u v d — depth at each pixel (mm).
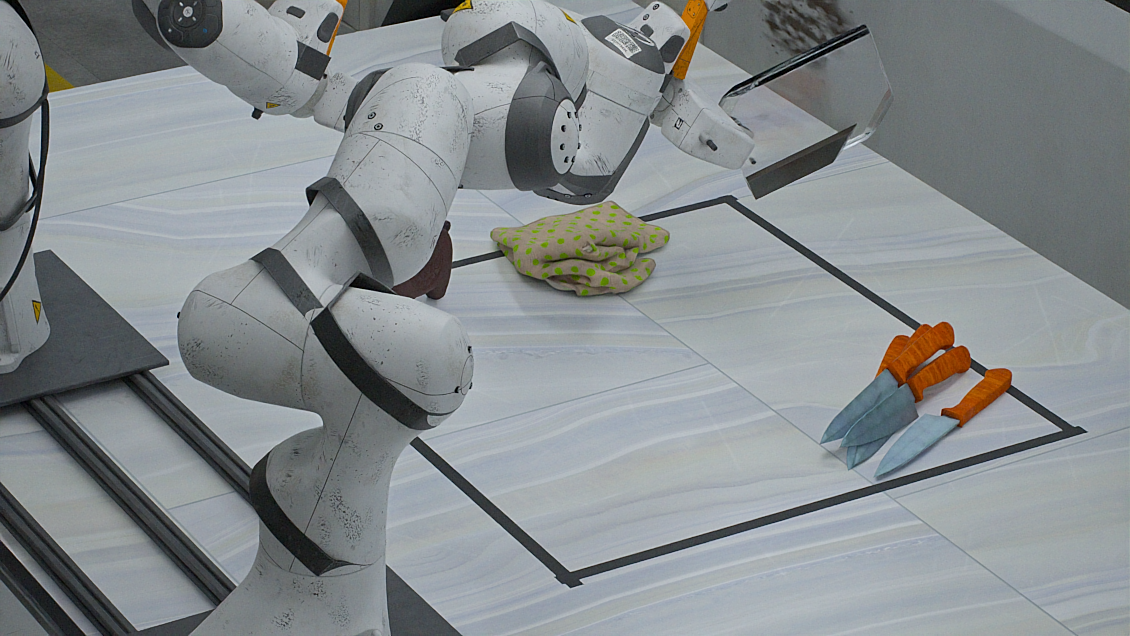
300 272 2817
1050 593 3215
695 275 3781
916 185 4019
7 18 3303
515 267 3757
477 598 3162
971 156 4677
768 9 5181
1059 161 4518
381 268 2867
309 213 2867
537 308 3692
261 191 3924
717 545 3266
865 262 3829
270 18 3255
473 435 3436
